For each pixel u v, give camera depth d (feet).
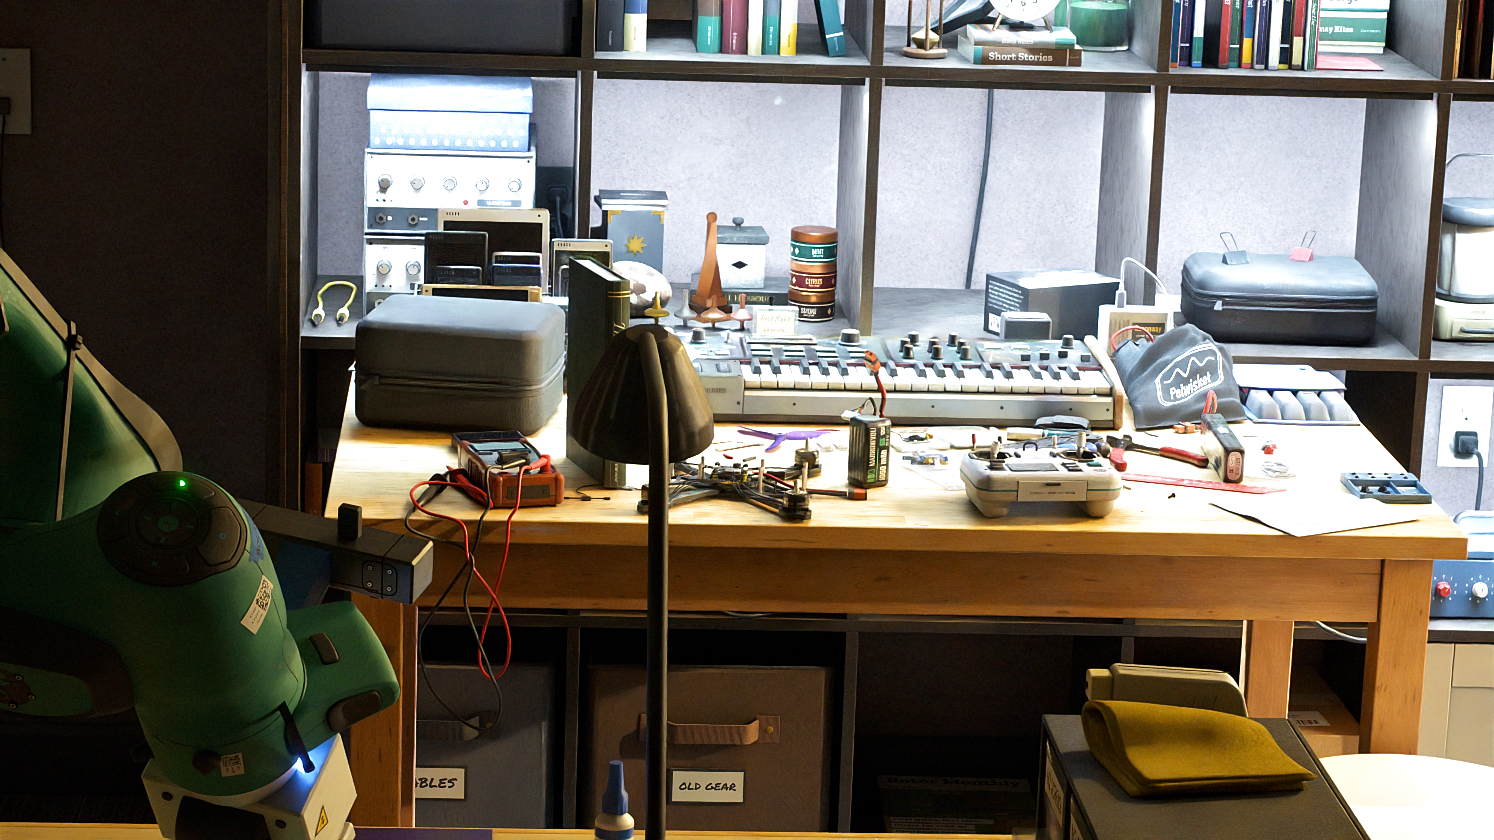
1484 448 16.694
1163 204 16.357
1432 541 12.605
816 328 15.326
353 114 16.054
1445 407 16.638
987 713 16.876
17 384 6.075
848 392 13.862
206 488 5.951
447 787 15.355
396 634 12.566
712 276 15.378
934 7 16.089
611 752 15.370
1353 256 16.464
